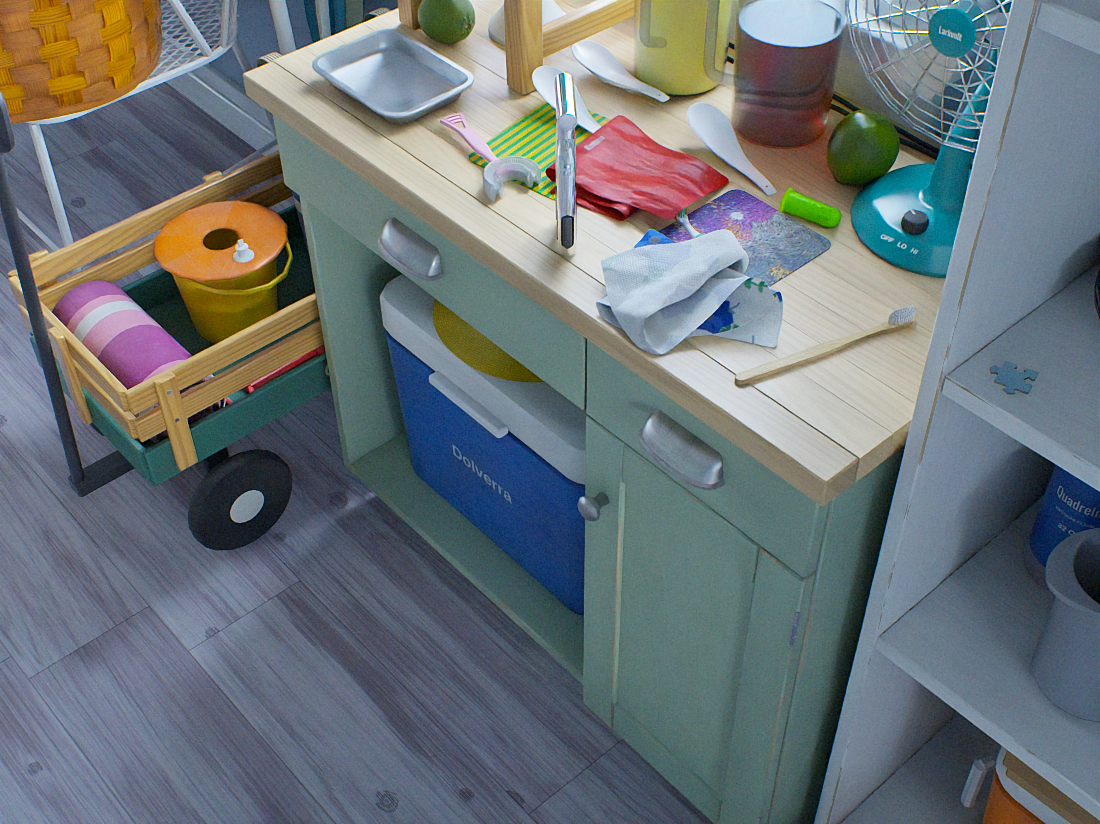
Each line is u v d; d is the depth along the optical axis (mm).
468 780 1782
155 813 1755
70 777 1794
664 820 1737
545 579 1839
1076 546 1192
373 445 2058
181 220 2029
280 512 2076
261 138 2789
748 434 1163
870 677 1378
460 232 1374
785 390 1192
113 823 1746
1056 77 937
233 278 1936
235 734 1837
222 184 2098
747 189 1407
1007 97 911
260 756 1812
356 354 1925
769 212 1375
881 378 1201
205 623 1970
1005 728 1247
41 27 2004
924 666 1297
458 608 1982
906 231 1304
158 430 1820
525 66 1515
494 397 1669
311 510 2122
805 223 1363
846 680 1474
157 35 2212
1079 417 1049
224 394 1867
